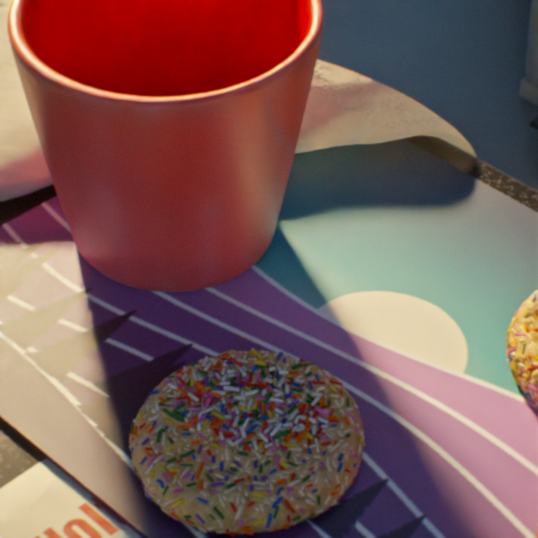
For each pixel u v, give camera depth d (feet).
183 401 1.676
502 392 1.751
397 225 1.975
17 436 1.702
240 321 1.833
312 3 1.778
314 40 1.720
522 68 7.637
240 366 1.708
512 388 1.756
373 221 1.980
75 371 1.766
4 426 1.713
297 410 1.659
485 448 1.686
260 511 1.572
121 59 1.943
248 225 1.820
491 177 2.070
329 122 2.044
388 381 1.761
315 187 2.032
